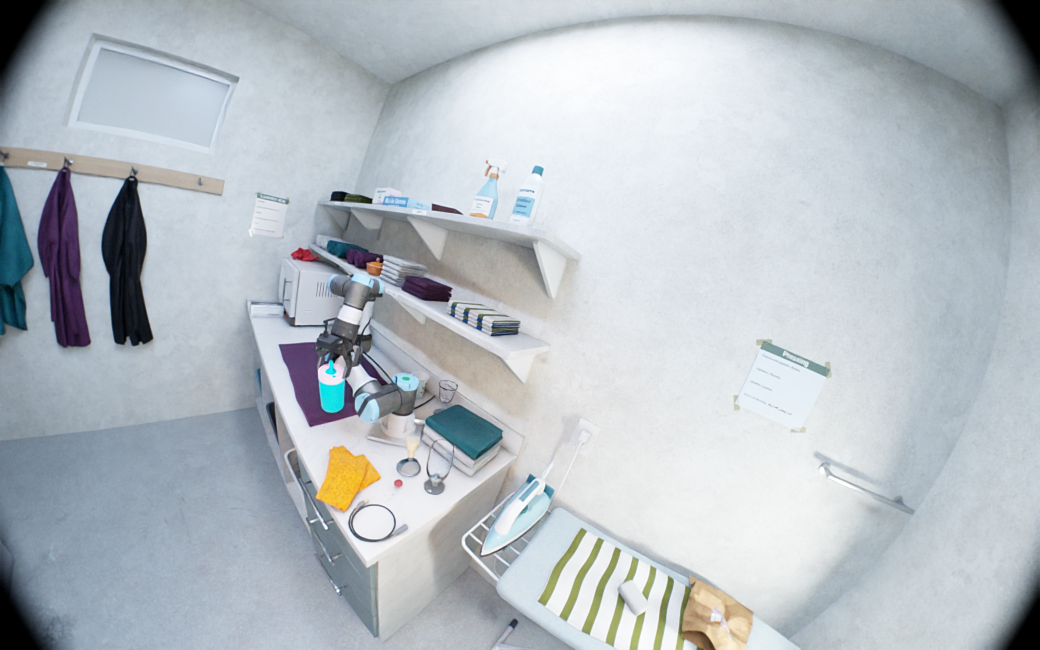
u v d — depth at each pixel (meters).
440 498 0.654
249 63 0.749
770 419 0.542
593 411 0.810
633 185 0.722
